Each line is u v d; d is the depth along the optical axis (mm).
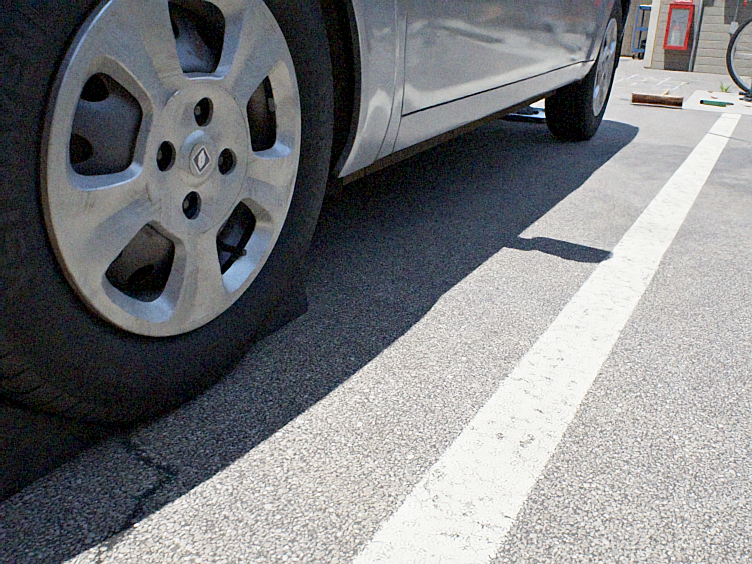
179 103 695
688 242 1568
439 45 1233
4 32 504
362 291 1207
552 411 856
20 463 664
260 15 774
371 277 1273
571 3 2015
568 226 1652
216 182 783
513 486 713
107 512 650
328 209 1708
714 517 677
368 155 1107
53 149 572
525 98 1921
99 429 751
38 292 584
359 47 945
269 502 675
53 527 627
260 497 681
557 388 911
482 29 1400
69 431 713
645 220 1734
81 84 584
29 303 577
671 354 1019
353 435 790
